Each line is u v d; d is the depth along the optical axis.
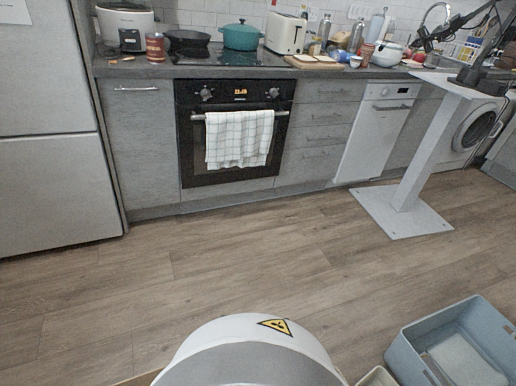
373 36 1.867
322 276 1.523
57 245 1.411
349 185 2.269
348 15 1.947
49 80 0.999
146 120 1.282
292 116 1.581
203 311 1.288
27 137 1.083
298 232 1.771
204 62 1.272
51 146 1.129
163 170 1.469
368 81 1.636
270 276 1.483
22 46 0.918
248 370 0.071
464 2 2.268
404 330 1.121
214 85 1.263
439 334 1.331
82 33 0.996
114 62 1.113
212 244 1.610
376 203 2.095
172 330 1.205
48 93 1.020
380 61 1.671
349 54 1.806
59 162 1.177
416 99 1.891
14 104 1.001
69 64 0.993
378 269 1.609
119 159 1.342
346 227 1.862
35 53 0.940
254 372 0.071
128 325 1.200
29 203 1.231
